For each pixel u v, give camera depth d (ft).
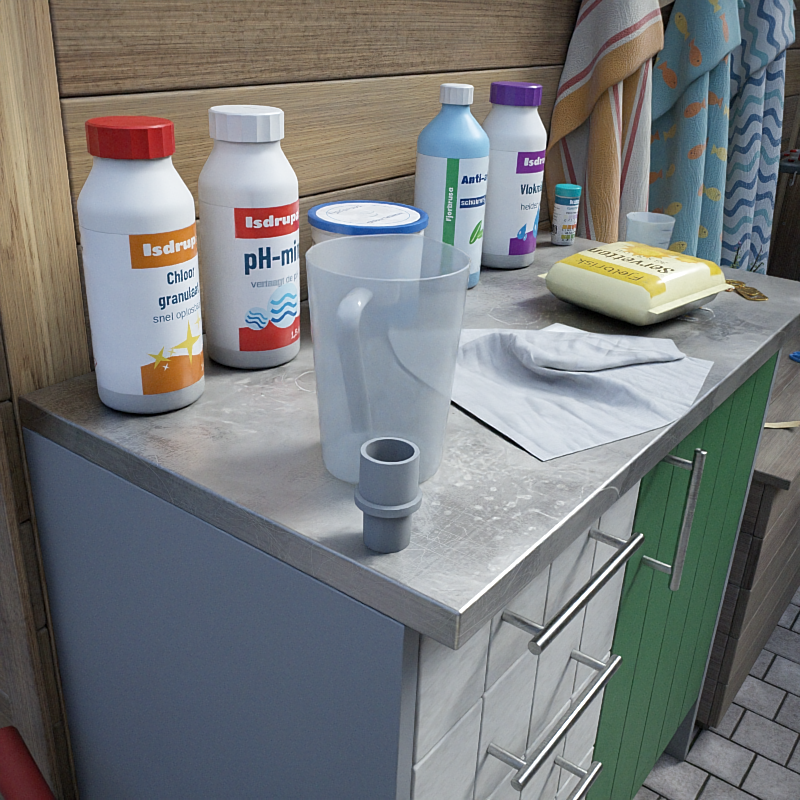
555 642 2.651
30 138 2.382
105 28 2.467
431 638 1.799
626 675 3.462
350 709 2.039
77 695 2.946
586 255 3.460
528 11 4.181
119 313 2.331
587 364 2.844
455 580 1.823
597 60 4.441
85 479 2.458
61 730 3.076
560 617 2.226
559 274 3.415
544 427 2.485
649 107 4.619
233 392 2.630
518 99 3.677
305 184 3.290
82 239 2.314
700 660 4.646
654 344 3.132
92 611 2.685
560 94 4.602
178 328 2.401
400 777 2.030
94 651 2.763
